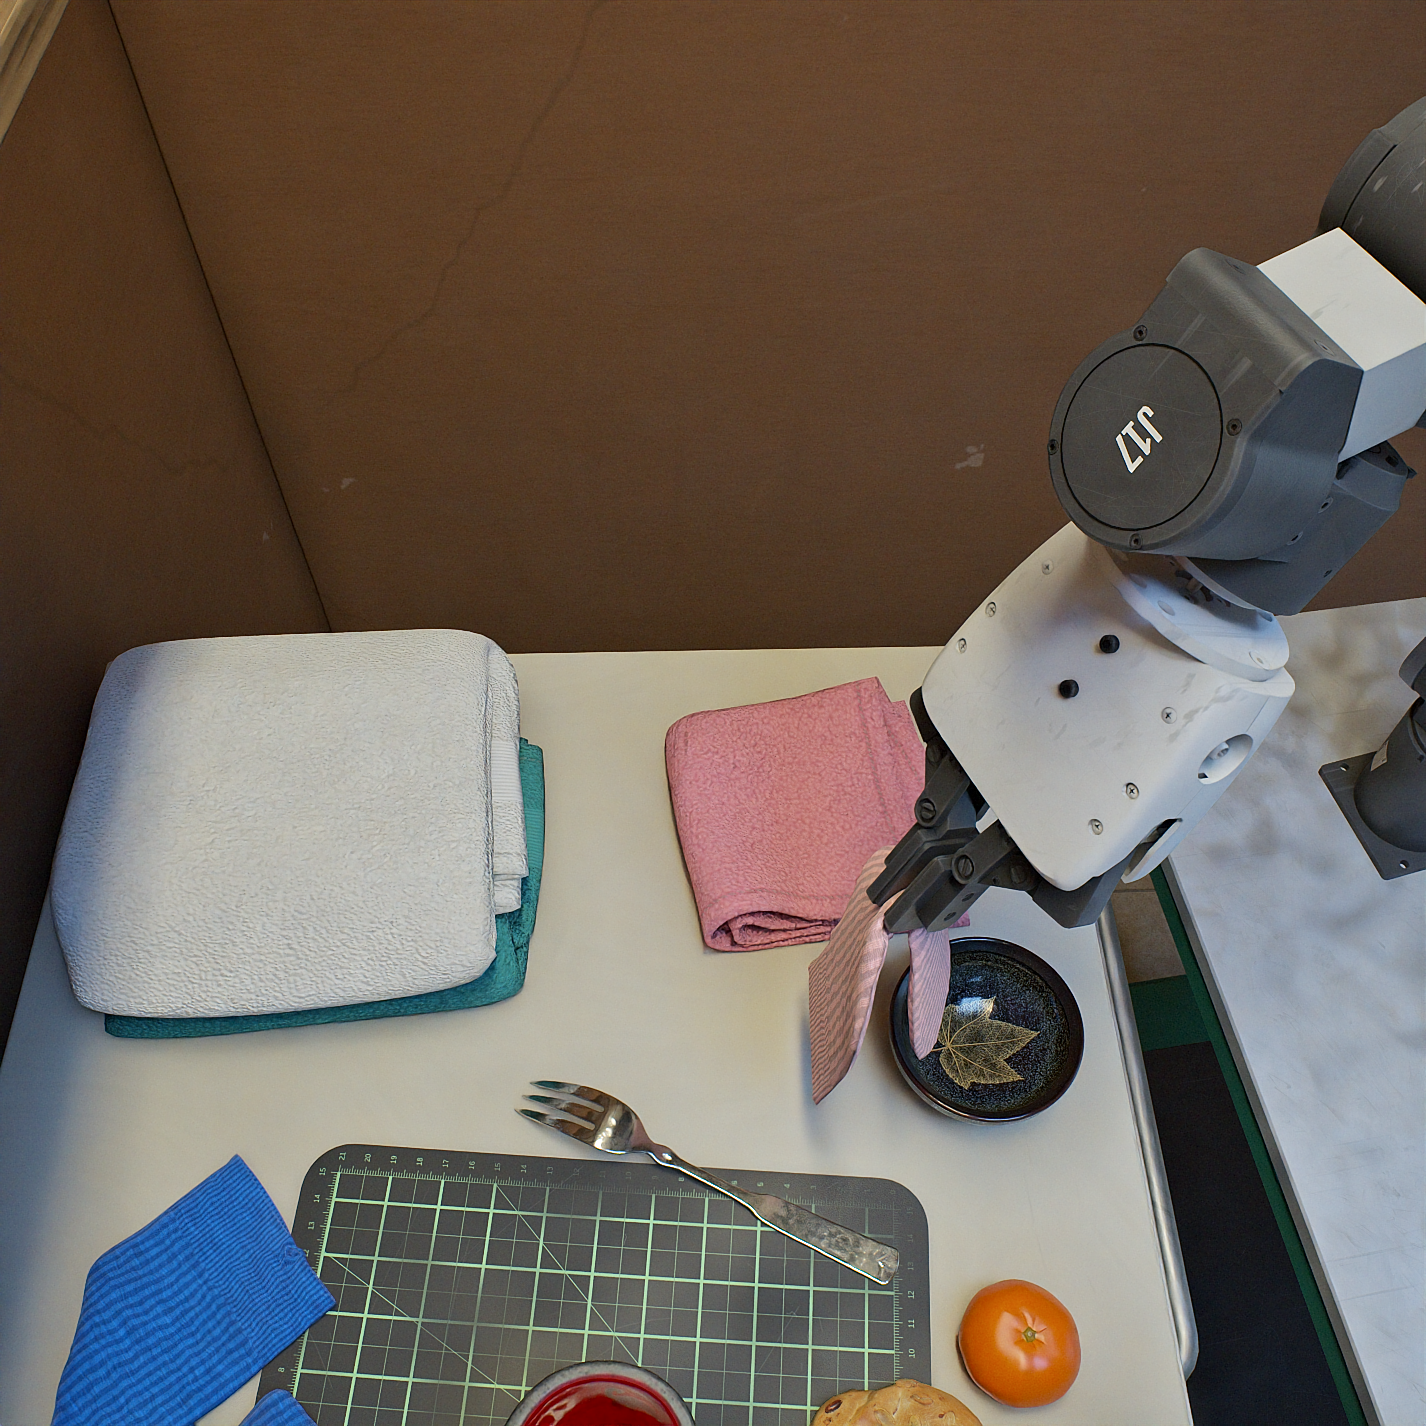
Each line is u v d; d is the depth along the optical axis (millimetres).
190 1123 677
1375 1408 646
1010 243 1047
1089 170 995
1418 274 357
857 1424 579
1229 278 340
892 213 1023
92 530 847
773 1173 663
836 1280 635
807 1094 688
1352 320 347
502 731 742
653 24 897
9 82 366
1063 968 727
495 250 1040
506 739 740
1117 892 1733
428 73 920
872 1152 672
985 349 1134
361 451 1210
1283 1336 1140
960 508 1293
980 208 1021
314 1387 607
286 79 920
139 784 696
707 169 988
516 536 1309
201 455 1045
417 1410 603
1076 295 1090
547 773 793
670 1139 675
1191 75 934
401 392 1155
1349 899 797
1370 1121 723
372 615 1401
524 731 810
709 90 937
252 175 980
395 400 1162
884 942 531
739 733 776
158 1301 624
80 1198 656
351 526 1290
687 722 782
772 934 726
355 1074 692
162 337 967
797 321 1105
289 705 718
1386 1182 705
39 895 768
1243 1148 1230
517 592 1378
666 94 938
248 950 659
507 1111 683
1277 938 783
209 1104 683
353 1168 663
